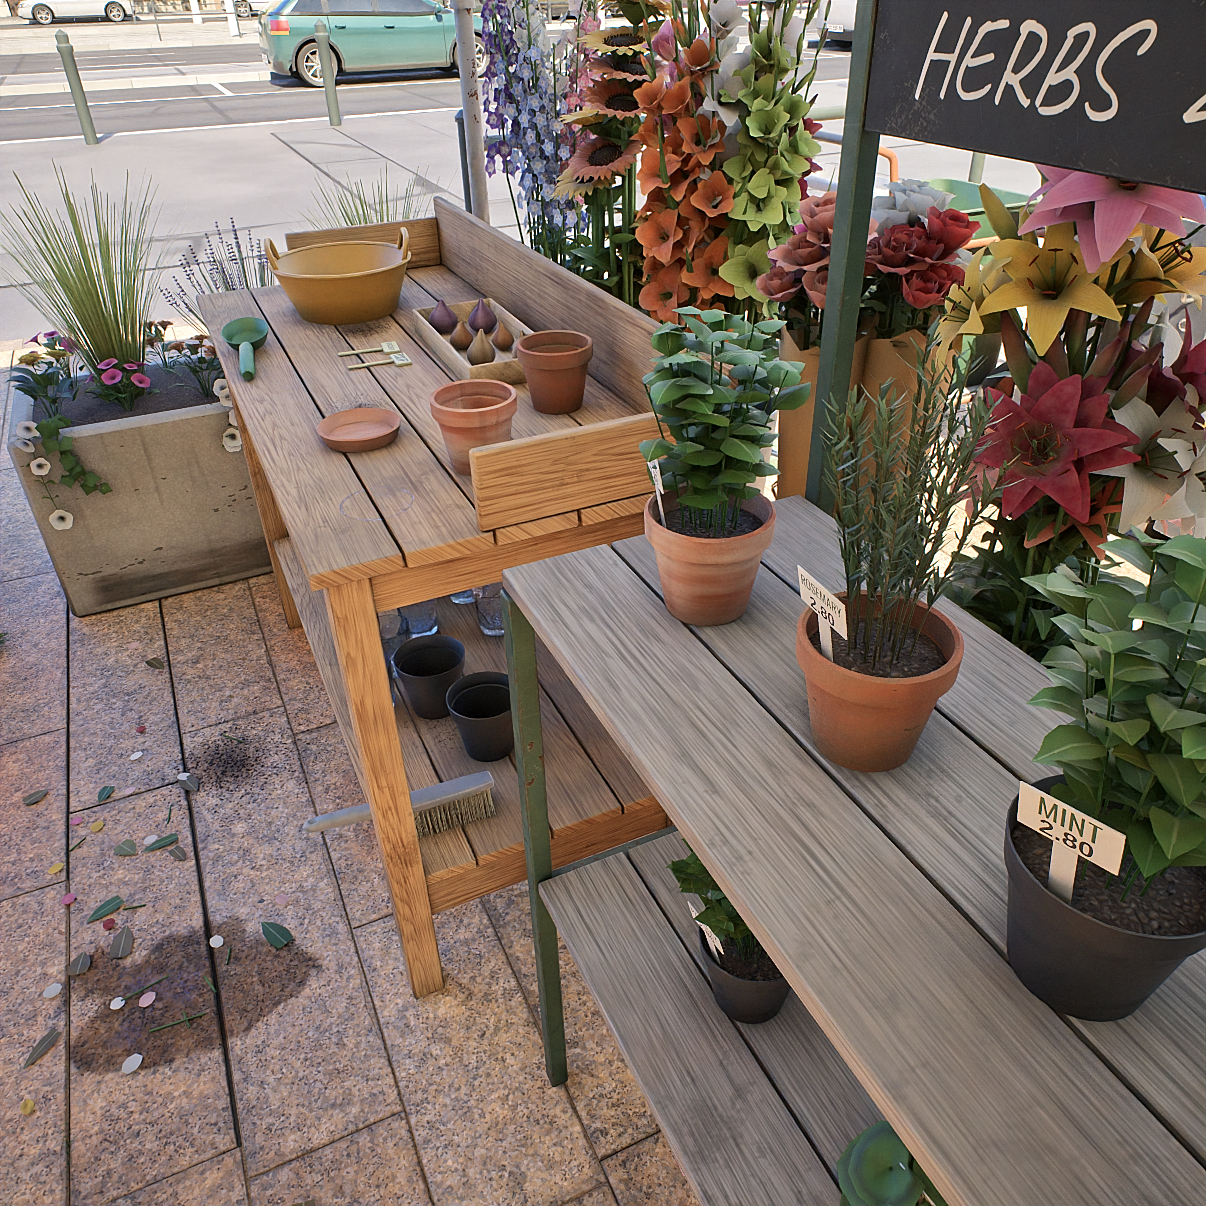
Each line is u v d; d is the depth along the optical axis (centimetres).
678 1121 89.7
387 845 131.2
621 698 75.8
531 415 139.9
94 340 224.7
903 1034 51.6
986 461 86.3
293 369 158.5
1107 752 45.9
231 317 183.3
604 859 116.3
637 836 155.5
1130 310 87.0
